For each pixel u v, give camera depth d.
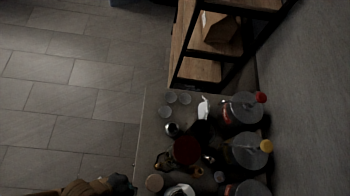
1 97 1.830
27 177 1.606
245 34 1.249
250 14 0.858
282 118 0.805
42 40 2.112
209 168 0.916
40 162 1.659
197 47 1.171
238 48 1.205
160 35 2.318
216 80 1.517
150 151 0.915
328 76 0.618
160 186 0.779
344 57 0.575
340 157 0.550
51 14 2.254
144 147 0.919
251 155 0.752
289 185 0.722
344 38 0.582
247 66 1.169
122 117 1.888
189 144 0.624
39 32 2.146
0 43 2.040
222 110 0.936
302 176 0.669
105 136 1.802
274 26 0.909
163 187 0.862
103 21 2.301
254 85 1.061
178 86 1.778
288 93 0.789
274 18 0.866
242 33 1.296
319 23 0.680
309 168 0.645
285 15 0.870
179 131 0.967
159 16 2.429
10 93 1.853
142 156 0.902
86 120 1.838
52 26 2.194
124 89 2.003
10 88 1.872
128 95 1.982
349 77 0.553
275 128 0.842
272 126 0.864
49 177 1.624
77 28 2.222
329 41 0.631
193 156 0.611
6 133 1.716
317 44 0.676
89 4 2.375
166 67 2.159
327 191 0.575
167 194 0.756
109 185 0.589
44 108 1.836
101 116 1.868
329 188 0.570
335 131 0.573
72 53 2.092
